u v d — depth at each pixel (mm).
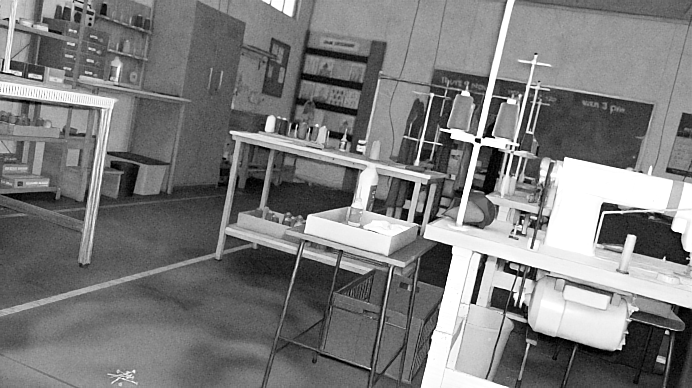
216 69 5714
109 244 3372
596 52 7185
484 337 2145
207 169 5980
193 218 4517
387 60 8099
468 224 1742
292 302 3012
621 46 7087
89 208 2860
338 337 2391
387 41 8086
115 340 2168
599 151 7210
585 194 1668
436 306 2498
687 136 6891
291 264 3755
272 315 2765
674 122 6932
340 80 8286
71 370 1890
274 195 6558
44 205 3968
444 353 1673
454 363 2048
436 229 1602
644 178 1625
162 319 2452
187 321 2485
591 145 7238
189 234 3990
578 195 1674
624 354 2872
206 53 5498
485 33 7629
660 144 6448
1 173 3777
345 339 2381
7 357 1889
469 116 1619
